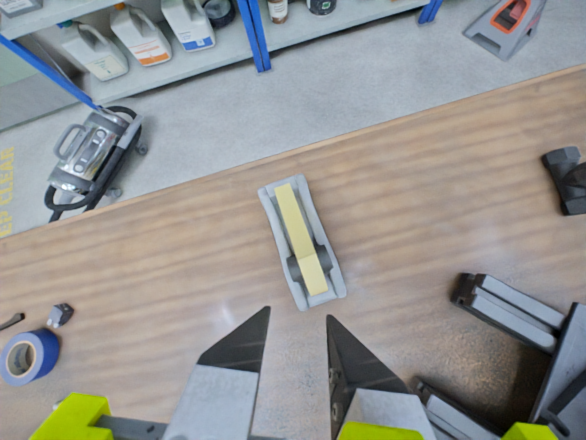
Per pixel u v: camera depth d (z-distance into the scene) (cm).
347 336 12.3
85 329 29.6
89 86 149.0
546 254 27.0
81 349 29.0
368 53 136.4
